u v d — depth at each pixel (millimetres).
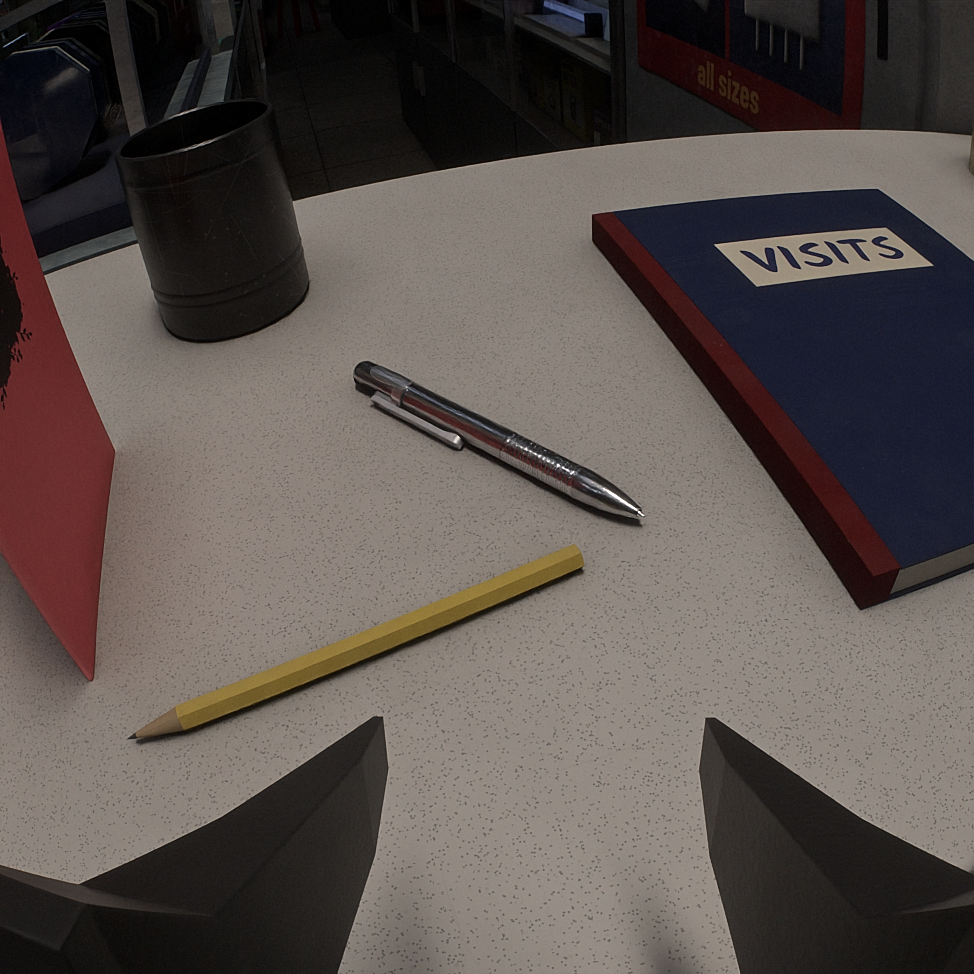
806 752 201
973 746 193
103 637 245
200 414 330
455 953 170
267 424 320
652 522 267
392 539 269
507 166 506
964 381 287
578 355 339
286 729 218
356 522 276
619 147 523
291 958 82
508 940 172
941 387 285
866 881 69
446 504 280
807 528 258
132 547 275
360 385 332
